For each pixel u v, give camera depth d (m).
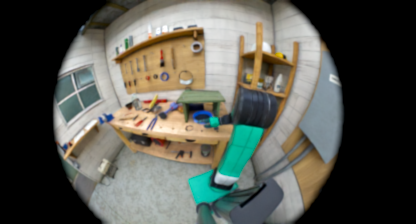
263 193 0.111
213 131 0.585
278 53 0.377
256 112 0.136
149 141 1.154
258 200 0.100
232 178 0.218
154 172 0.979
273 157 0.622
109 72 0.862
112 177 0.656
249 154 0.179
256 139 0.161
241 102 0.145
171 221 0.392
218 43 0.646
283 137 0.539
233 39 0.591
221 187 0.268
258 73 0.447
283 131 0.552
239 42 0.598
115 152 1.057
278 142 0.600
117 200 0.386
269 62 0.583
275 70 0.615
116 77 0.928
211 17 0.468
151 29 0.500
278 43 0.418
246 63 0.720
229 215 0.088
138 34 0.566
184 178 0.946
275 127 0.684
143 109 0.886
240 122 0.163
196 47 0.681
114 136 1.103
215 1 0.321
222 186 0.267
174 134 0.575
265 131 0.870
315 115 0.168
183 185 0.853
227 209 0.121
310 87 0.226
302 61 0.232
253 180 0.796
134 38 0.592
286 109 0.527
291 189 0.215
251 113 0.140
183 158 1.014
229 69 0.797
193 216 0.480
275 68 0.606
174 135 0.583
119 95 1.147
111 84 0.981
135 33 0.548
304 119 0.259
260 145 0.908
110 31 0.398
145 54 0.729
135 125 0.642
